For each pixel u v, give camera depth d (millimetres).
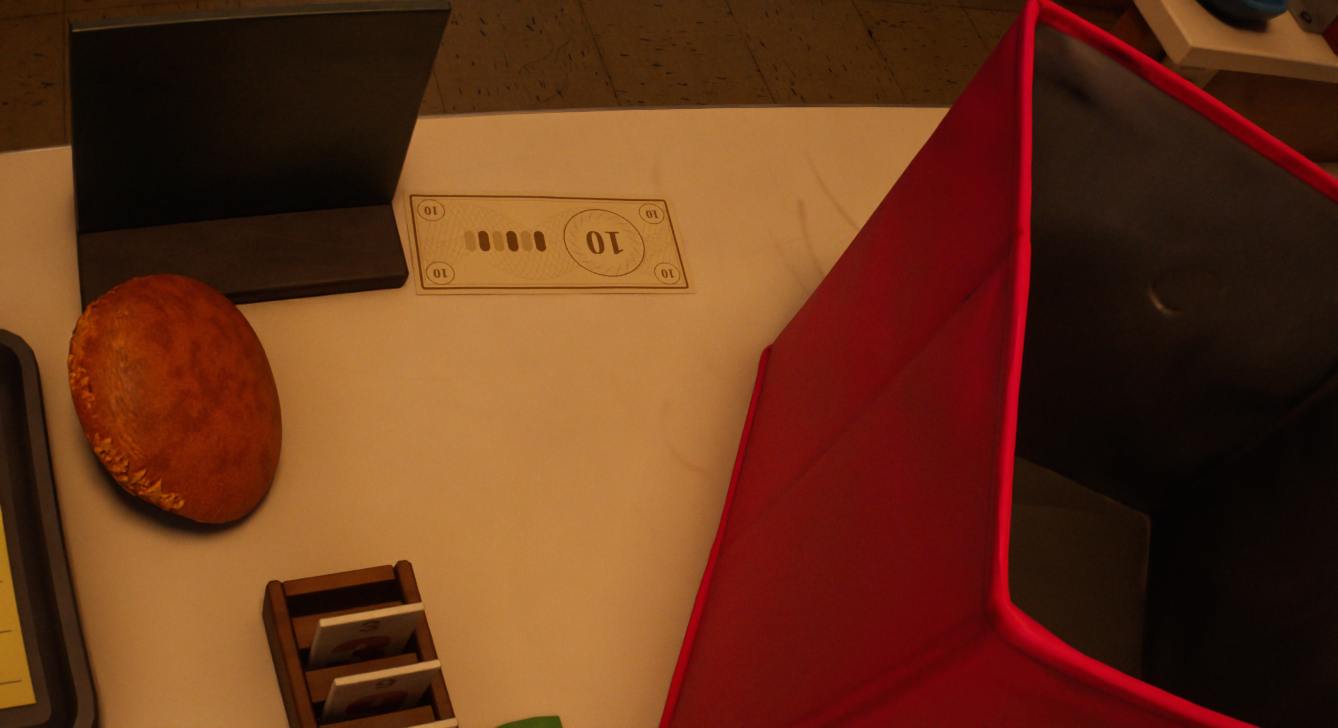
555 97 2000
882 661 357
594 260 672
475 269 641
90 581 485
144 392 458
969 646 319
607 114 732
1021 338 355
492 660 538
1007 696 327
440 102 1910
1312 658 504
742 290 699
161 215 566
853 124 807
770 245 724
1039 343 617
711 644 532
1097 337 600
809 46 2301
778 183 753
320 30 498
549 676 543
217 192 568
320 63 517
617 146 722
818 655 410
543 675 543
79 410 453
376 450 570
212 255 576
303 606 499
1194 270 550
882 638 364
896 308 481
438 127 682
